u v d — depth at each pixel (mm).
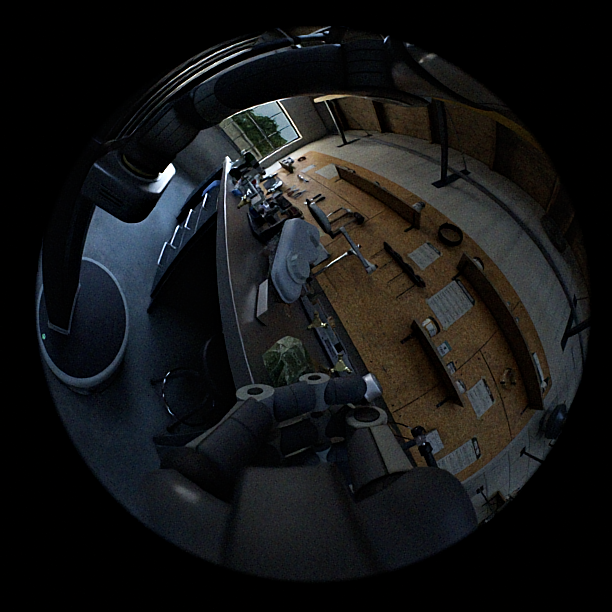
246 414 63
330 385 104
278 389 92
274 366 251
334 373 552
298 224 488
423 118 1085
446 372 612
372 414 94
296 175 2063
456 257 878
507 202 724
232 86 66
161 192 211
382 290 1037
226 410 957
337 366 505
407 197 1191
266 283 394
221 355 530
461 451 470
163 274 714
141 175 145
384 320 971
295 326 492
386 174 1438
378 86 58
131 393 434
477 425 494
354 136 2070
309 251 525
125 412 338
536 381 271
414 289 951
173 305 902
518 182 574
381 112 1493
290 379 241
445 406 648
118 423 262
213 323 1237
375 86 59
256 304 355
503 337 588
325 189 1645
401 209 1085
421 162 1316
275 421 83
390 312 972
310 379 108
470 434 493
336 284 1185
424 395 728
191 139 165
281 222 670
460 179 1041
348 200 1440
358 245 1149
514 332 485
